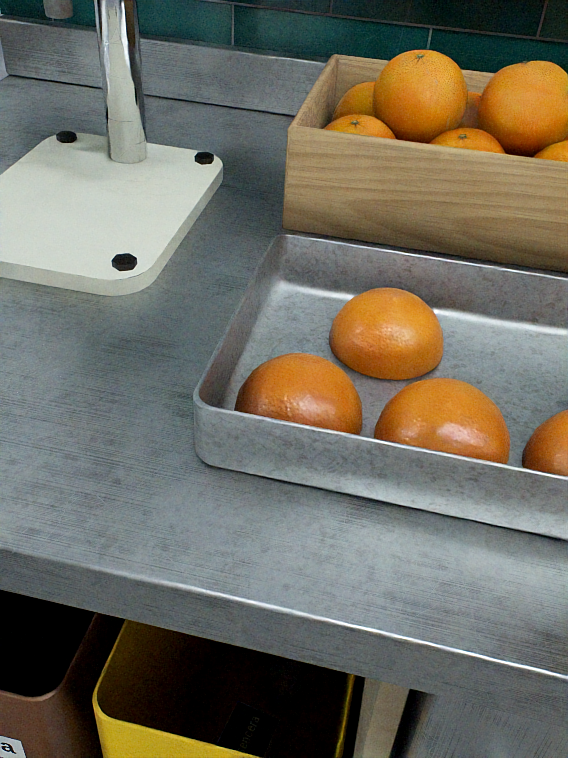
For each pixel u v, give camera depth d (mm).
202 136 764
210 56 798
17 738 692
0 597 976
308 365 425
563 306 513
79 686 691
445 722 415
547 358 503
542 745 406
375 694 459
